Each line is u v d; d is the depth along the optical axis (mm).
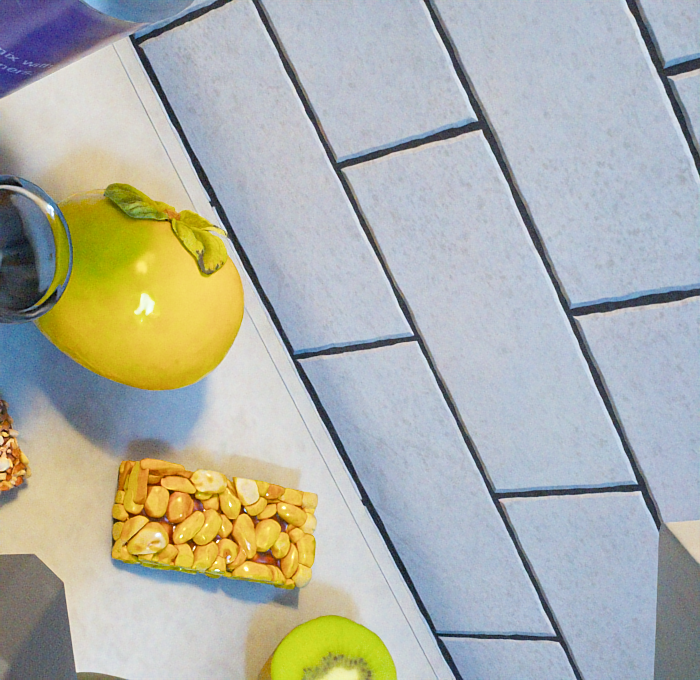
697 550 86
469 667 651
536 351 525
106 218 470
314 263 576
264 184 570
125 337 466
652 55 431
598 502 545
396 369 578
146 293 463
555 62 455
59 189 525
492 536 594
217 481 535
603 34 438
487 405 556
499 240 509
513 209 498
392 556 643
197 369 485
